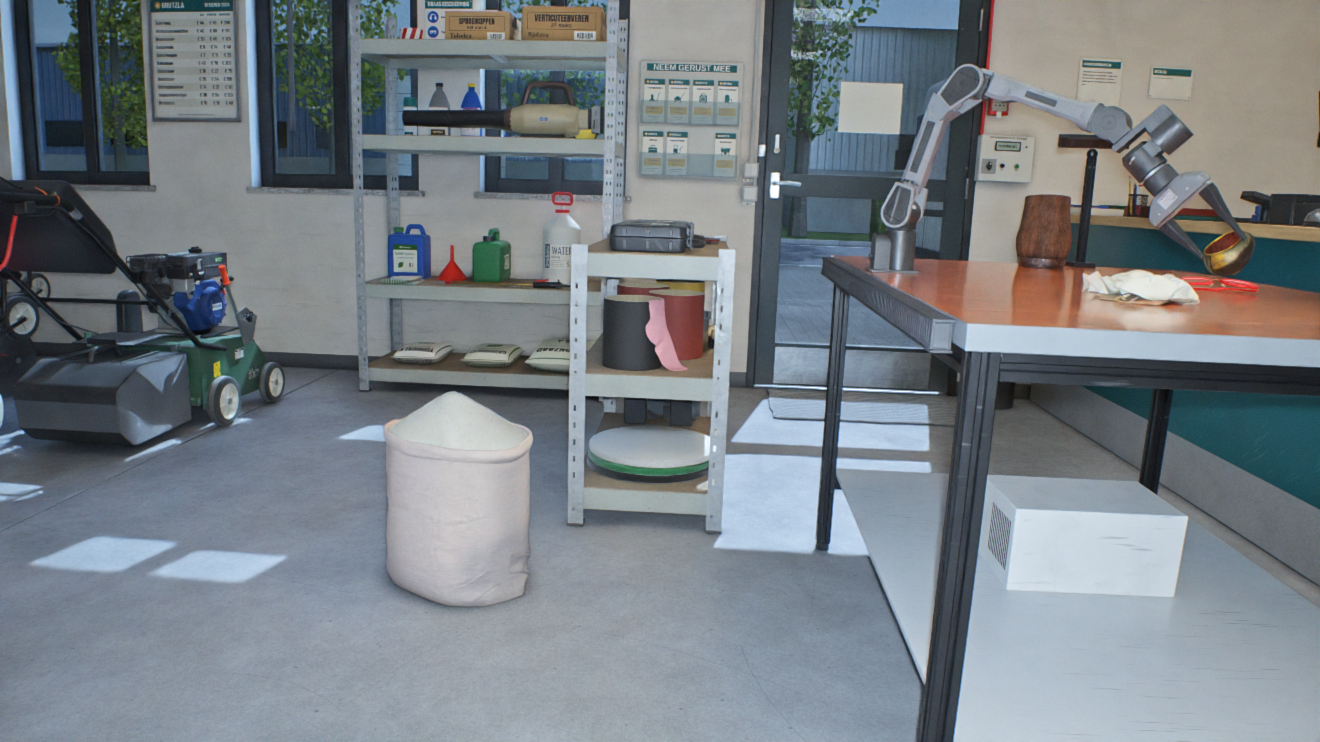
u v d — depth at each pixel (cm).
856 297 171.5
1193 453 291.0
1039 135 420.5
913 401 431.2
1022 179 418.5
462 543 199.9
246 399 394.3
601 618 201.3
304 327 463.4
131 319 367.2
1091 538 164.8
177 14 434.5
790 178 432.5
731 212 437.5
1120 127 150.9
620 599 211.2
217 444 324.3
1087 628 152.9
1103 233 367.0
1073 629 152.5
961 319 109.5
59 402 295.7
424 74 433.7
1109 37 409.4
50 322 472.4
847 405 418.2
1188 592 168.1
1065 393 399.7
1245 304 143.2
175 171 451.3
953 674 116.4
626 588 217.2
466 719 160.2
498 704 165.5
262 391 382.6
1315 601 216.8
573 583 219.0
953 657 116.2
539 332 455.8
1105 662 141.2
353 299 458.7
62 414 296.9
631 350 252.1
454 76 433.0
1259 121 412.0
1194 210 368.9
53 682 164.4
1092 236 377.7
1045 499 170.5
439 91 420.8
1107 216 342.5
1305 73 406.1
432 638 189.3
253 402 389.3
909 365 446.7
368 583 214.6
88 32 449.7
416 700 165.6
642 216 440.7
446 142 392.1
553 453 328.3
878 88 422.8
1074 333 105.4
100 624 187.8
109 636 183.0
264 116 452.7
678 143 430.3
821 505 242.0
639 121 430.5
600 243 285.3
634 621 200.3
